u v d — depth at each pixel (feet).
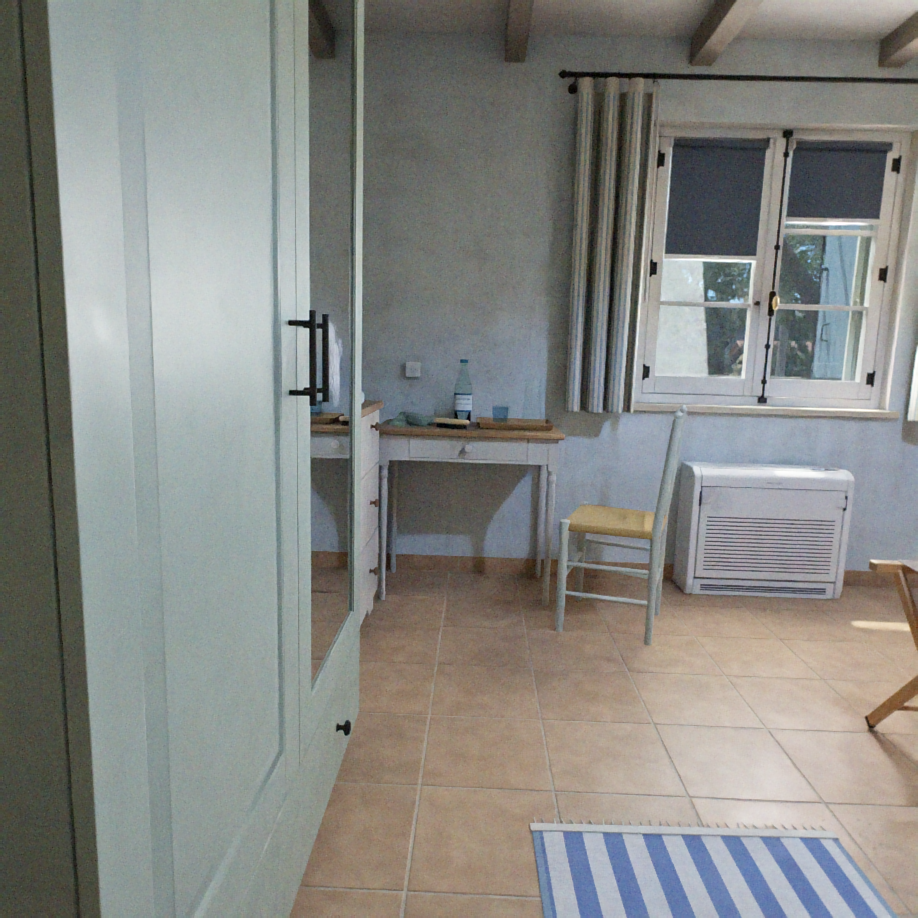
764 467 10.154
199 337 2.347
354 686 5.783
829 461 10.511
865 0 8.563
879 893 4.435
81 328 1.642
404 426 9.391
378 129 9.950
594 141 9.779
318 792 4.490
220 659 2.645
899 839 4.965
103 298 1.734
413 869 4.535
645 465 10.597
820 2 8.640
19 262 1.558
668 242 10.283
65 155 1.557
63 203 1.556
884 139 9.999
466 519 10.806
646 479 10.630
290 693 3.696
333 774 4.983
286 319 3.384
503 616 9.066
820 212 10.159
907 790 5.550
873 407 10.593
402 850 4.707
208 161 2.374
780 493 9.857
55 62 1.510
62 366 1.598
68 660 1.711
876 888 4.488
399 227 10.153
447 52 9.766
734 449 10.522
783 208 10.183
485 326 10.339
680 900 4.318
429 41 9.750
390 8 9.103
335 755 5.036
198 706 2.444
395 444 9.187
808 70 9.674
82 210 1.630
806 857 4.731
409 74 9.825
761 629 8.877
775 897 4.368
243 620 2.900
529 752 5.932
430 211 10.106
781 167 10.053
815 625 9.072
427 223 10.133
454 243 10.166
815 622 9.180
